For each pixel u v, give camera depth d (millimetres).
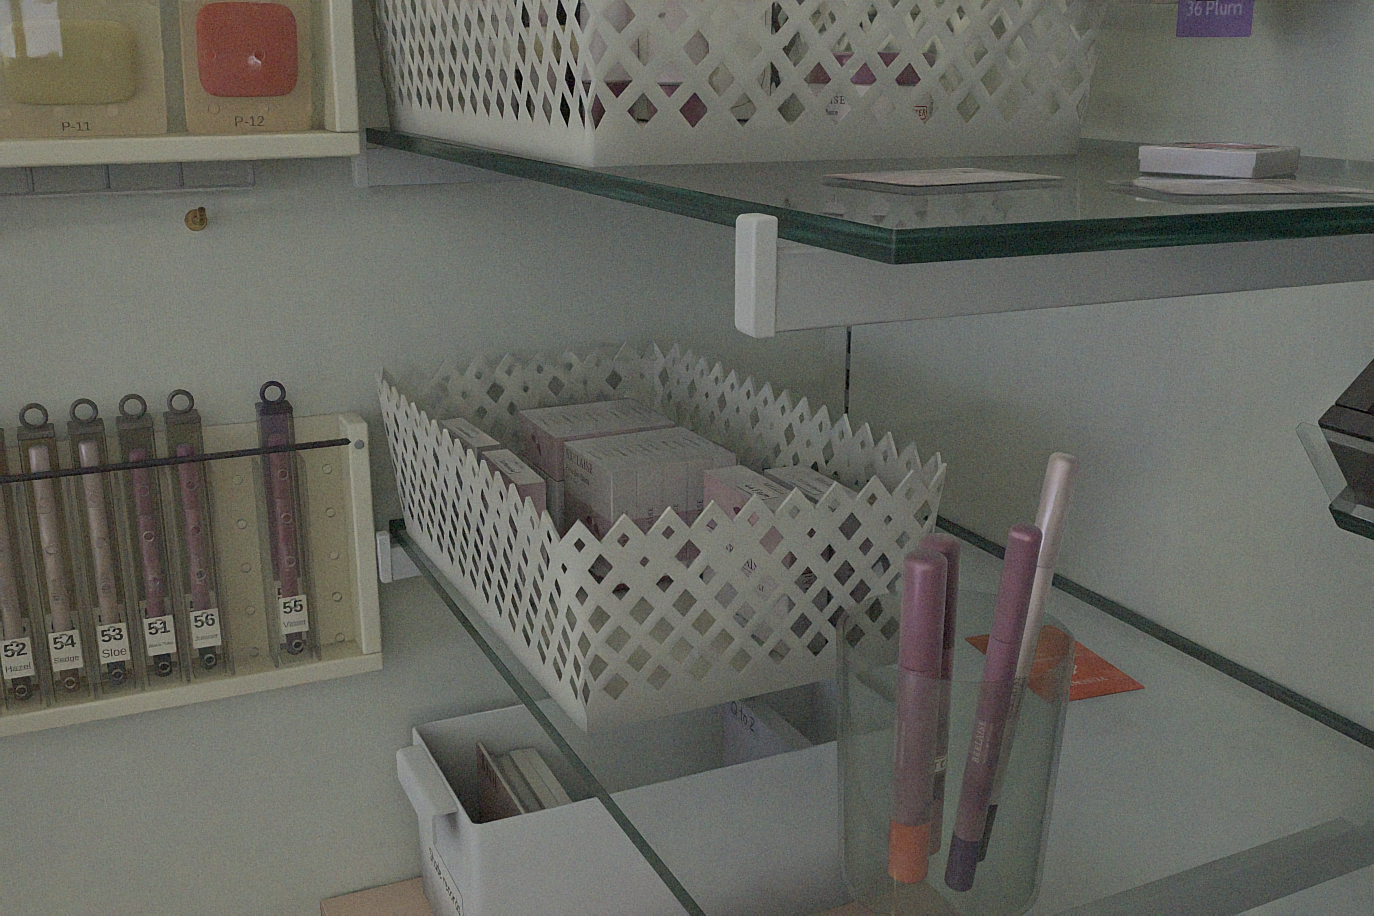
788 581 559
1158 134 615
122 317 714
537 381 800
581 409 780
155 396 732
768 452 720
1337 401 293
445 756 839
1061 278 365
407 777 777
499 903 735
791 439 917
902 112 496
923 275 345
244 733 803
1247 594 600
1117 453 665
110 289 708
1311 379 555
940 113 503
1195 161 427
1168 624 647
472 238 786
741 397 746
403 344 784
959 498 790
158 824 795
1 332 690
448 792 752
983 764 408
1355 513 543
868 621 589
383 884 870
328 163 740
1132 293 378
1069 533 705
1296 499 569
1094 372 673
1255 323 578
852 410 886
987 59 502
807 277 331
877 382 855
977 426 766
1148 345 637
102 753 769
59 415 713
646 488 672
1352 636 551
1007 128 518
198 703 786
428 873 832
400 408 702
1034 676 589
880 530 572
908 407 827
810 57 472
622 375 824
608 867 760
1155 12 608
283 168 730
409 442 704
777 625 566
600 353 816
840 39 846
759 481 635
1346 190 370
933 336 794
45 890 775
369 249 761
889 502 567
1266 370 576
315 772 829
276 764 817
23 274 688
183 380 736
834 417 908
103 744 768
